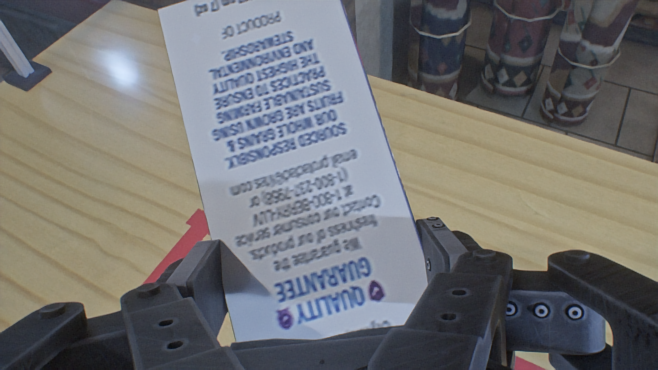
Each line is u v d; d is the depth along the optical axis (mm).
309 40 165
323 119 159
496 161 727
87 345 104
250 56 165
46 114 853
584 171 706
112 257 669
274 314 148
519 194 689
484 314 78
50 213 721
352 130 158
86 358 104
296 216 153
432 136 765
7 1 1869
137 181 748
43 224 710
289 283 150
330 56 163
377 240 150
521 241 644
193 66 166
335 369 78
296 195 155
